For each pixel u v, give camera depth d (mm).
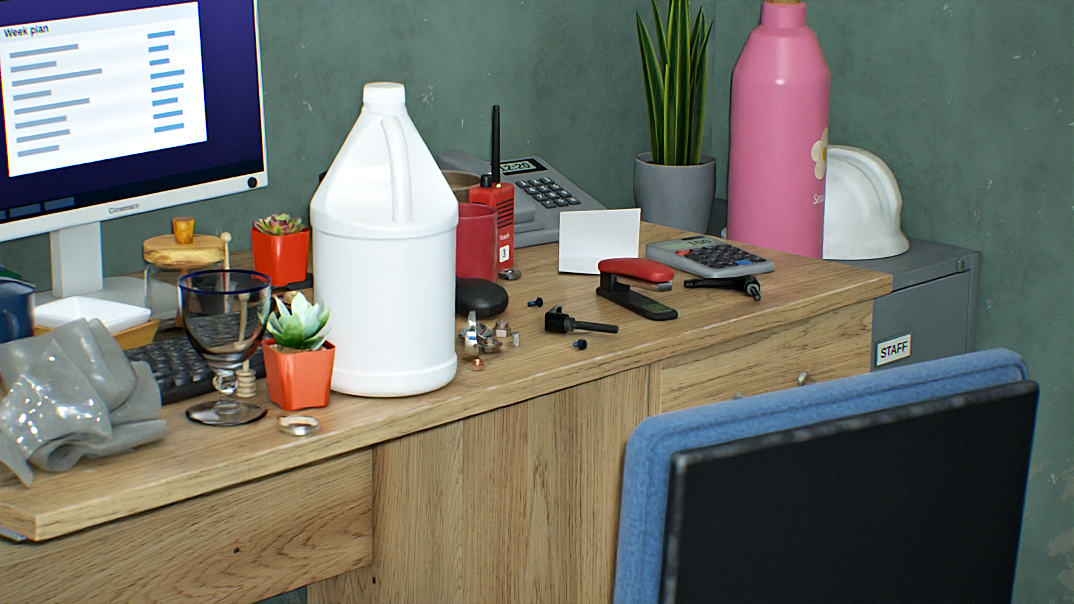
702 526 2056
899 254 3631
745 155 3457
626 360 2871
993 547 2268
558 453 3089
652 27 3824
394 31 3439
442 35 3507
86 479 2405
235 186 3080
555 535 3117
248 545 3191
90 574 3014
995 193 3636
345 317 2653
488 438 3168
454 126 3556
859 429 2126
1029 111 3574
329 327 2670
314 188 3385
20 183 2833
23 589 2946
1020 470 2258
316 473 3254
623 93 3803
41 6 2830
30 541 2941
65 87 2867
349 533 3317
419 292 2648
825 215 3595
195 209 3243
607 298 3079
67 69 2867
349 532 3316
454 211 2671
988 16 3593
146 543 3069
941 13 3646
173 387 2653
